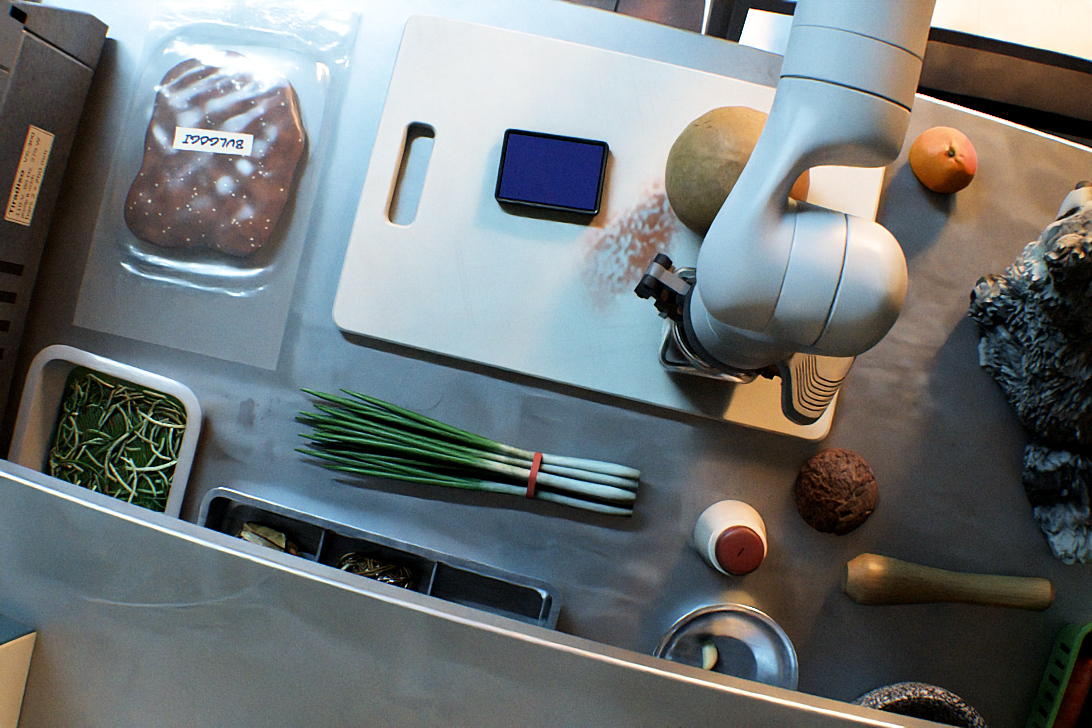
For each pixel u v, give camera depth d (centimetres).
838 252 59.0
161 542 52.0
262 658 51.6
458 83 107.1
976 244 105.5
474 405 107.7
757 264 58.9
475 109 106.9
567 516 106.9
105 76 110.7
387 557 107.4
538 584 102.4
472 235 106.6
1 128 94.9
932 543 105.0
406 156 108.7
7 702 50.4
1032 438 102.6
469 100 107.0
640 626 106.3
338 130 109.1
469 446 106.7
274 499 108.5
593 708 50.7
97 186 110.4
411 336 106.7
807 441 105.9
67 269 110.3
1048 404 96.4
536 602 106.6
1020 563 104.4
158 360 109.5
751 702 50.4
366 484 108.0
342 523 103.8
